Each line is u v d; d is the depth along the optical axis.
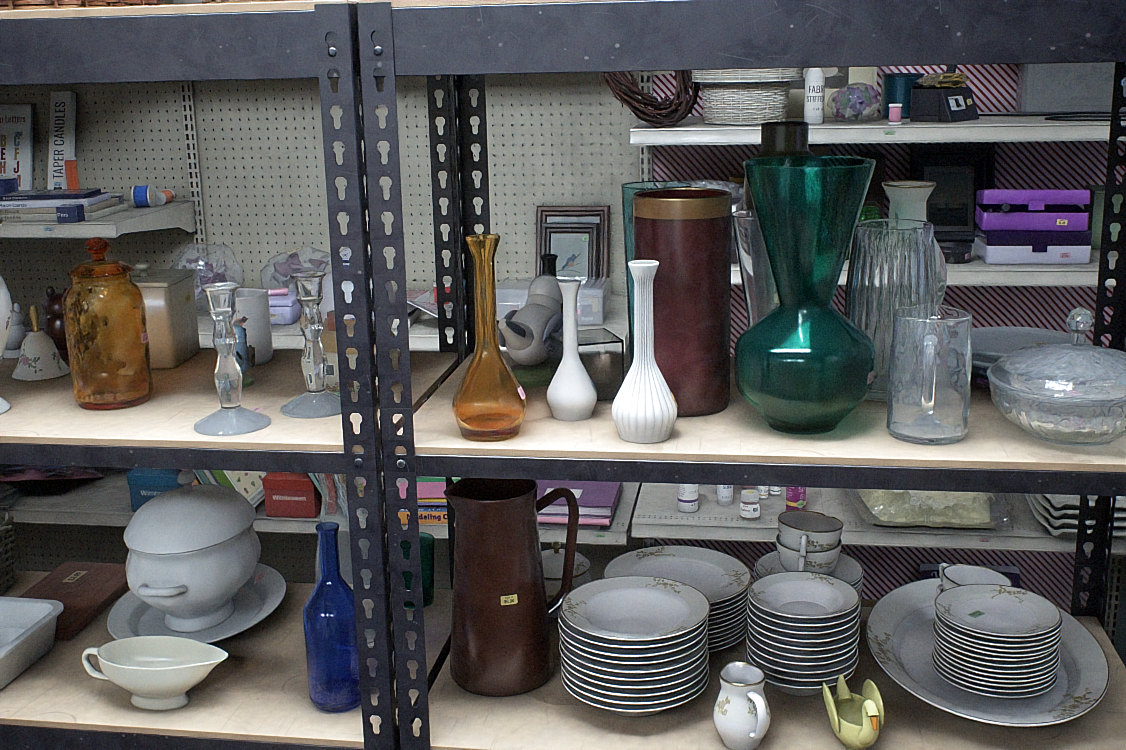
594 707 1.629
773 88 2.796
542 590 1.672
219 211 3.470
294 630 1.865
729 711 1.506
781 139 1.667
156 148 3.453
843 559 1.847
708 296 1.507
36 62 1.411
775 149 1.674
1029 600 1.655
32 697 1.686
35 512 3.202
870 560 3.430
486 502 1.605
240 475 3.152
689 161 3.242
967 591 1.686
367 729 1.554
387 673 1.531
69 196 3.143
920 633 1.787
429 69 1.347
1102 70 2.960
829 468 1.387
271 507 3.103
